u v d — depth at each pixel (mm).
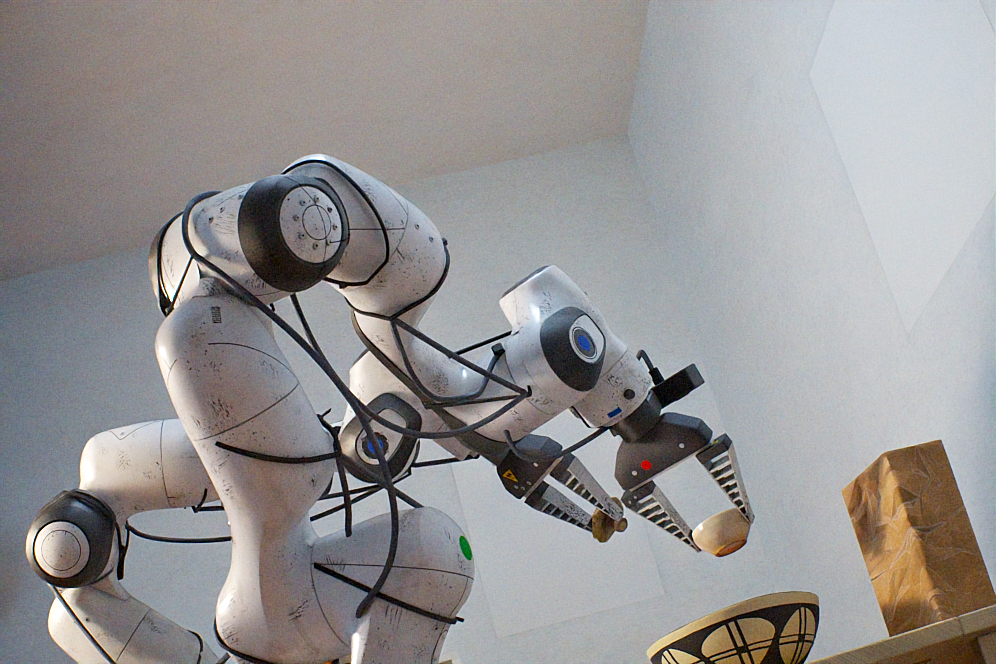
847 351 3002
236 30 3503
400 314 1597
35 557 1923
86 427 4107
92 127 3696
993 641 1753
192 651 2003
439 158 4289
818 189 2947
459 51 3828
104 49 3428
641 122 4236
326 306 4238
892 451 1809
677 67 3734
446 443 2020
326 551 1476
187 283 1474
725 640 1754
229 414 1414
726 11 3240
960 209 2323
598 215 4345
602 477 4080
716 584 3984
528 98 4120
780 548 3840
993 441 2399
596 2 3784
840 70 2678
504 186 4372
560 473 2005
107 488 1978
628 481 1865
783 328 3389
